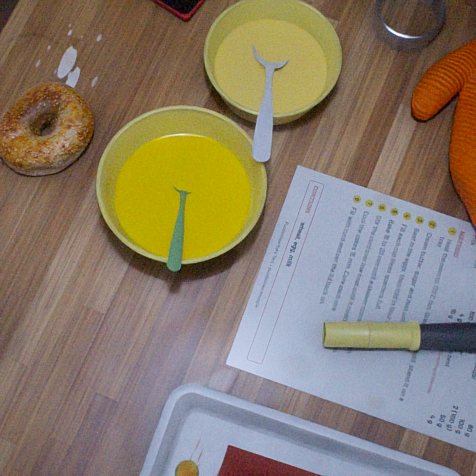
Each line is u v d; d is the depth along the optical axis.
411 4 0.939
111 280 0.844
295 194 0.874
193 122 0.845
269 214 0.868
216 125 0.838
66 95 0.858
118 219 0.831
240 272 0.850
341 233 0.864
